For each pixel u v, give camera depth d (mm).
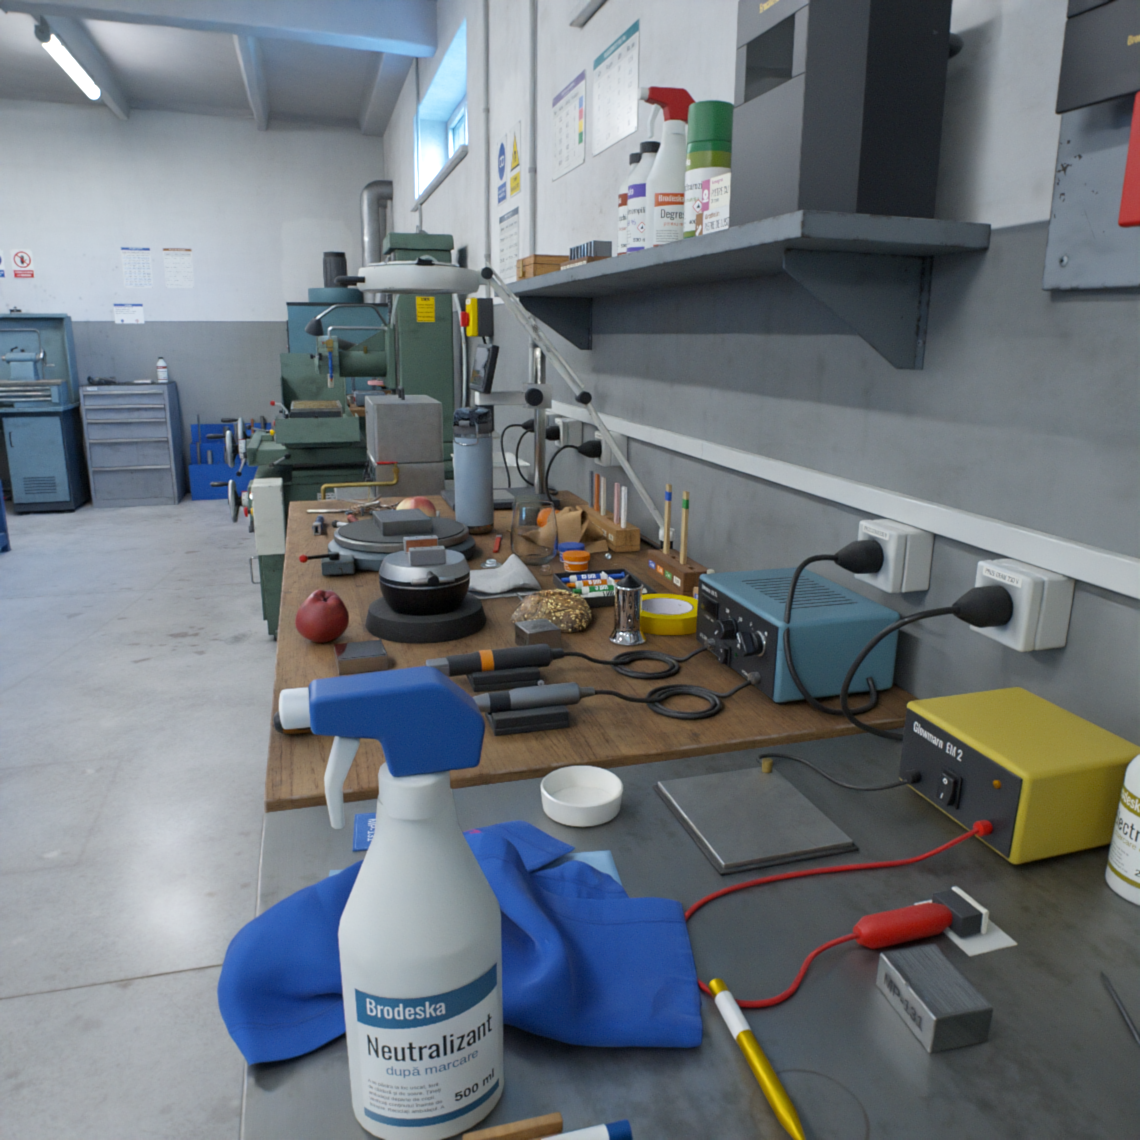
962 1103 464
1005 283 860
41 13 3715
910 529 986
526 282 1828
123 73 5626
